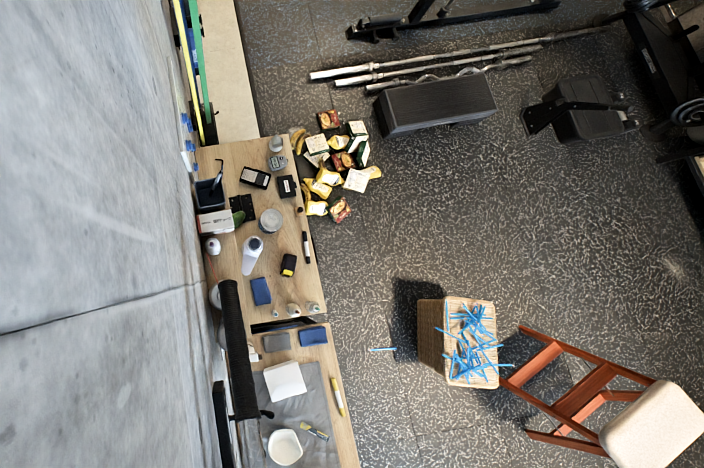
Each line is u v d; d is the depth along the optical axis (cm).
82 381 14.2
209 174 148.4
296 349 133.1
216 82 251.4
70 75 18.5
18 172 12.0
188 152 92.6
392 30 252.9
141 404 21.4
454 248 223.9
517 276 219.6
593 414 202.5
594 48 252.7
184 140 84.4
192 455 35.2
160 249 36.0
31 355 11.1
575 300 216.0
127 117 30.6
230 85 250.7
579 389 167.5
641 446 142.3
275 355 132.7
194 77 139.6
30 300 11.5
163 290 34.1
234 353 50.7
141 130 36.2
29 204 12.4
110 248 20.4
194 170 108.4
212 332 88.6
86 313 15.7
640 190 230.1
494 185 232.3
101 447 15.0
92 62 22.8
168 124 63.9
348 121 243.5
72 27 20.0
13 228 11.2
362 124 238.6
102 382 16.2
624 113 241.7
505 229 226.0
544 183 232.0
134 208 27.8
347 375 208.9
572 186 231.3
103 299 18.0
